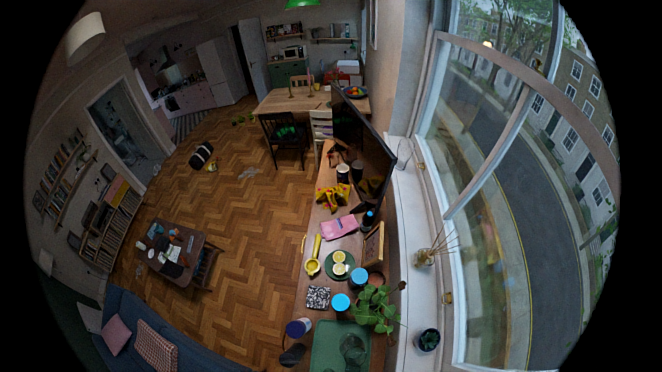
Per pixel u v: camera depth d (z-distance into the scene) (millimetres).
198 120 3803
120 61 1132
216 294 1347
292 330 456
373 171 693
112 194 1414
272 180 2221
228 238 1739
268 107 1970
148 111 2165
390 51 855
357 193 1030
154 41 2563
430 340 338
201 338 1033
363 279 558
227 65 3318
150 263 1111
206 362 645
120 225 1548
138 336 576
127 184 1714
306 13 2598
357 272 577
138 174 2732
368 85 2123
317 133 2019
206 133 3254
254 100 4003
